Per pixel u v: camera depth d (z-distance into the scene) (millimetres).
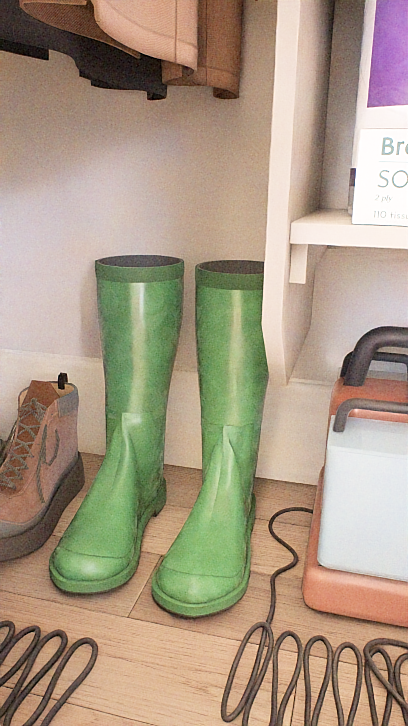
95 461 1071
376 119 618
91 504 800
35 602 711
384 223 524
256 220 921
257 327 758
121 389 820
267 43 847
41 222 1013
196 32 623
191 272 971
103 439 1088
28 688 582
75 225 999
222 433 793
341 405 658
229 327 751
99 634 663
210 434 805
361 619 696
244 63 862
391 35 589
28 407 883
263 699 584
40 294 1053
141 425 831
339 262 907
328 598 680
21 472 841
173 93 899
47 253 1027
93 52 683
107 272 778
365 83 625
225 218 932
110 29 483
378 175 514
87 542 739
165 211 953
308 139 631
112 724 553
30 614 691
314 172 742
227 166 909
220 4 730
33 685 588
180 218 950
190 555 718
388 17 588
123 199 965
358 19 810
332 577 675
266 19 838
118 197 967
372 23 605
